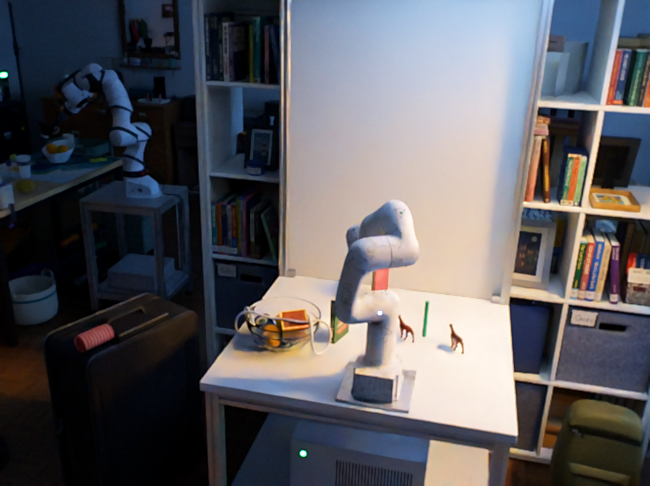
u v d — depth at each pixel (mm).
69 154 3963
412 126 2149
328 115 2205
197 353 2365
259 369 1830
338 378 1798
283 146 2258
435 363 1886
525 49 1984
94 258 3581
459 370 1854
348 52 2115
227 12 2513
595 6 4686
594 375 2414
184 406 2376
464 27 2004
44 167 3775
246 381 1772
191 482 2438
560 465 2307
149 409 2231
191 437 2447
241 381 1771
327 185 2294
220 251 2630
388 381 1657
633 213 2162
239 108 2753
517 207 2137
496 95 2052
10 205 3113
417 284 2344
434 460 2248
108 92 3380
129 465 2216
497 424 1623
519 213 2135
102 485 2141
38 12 5820
